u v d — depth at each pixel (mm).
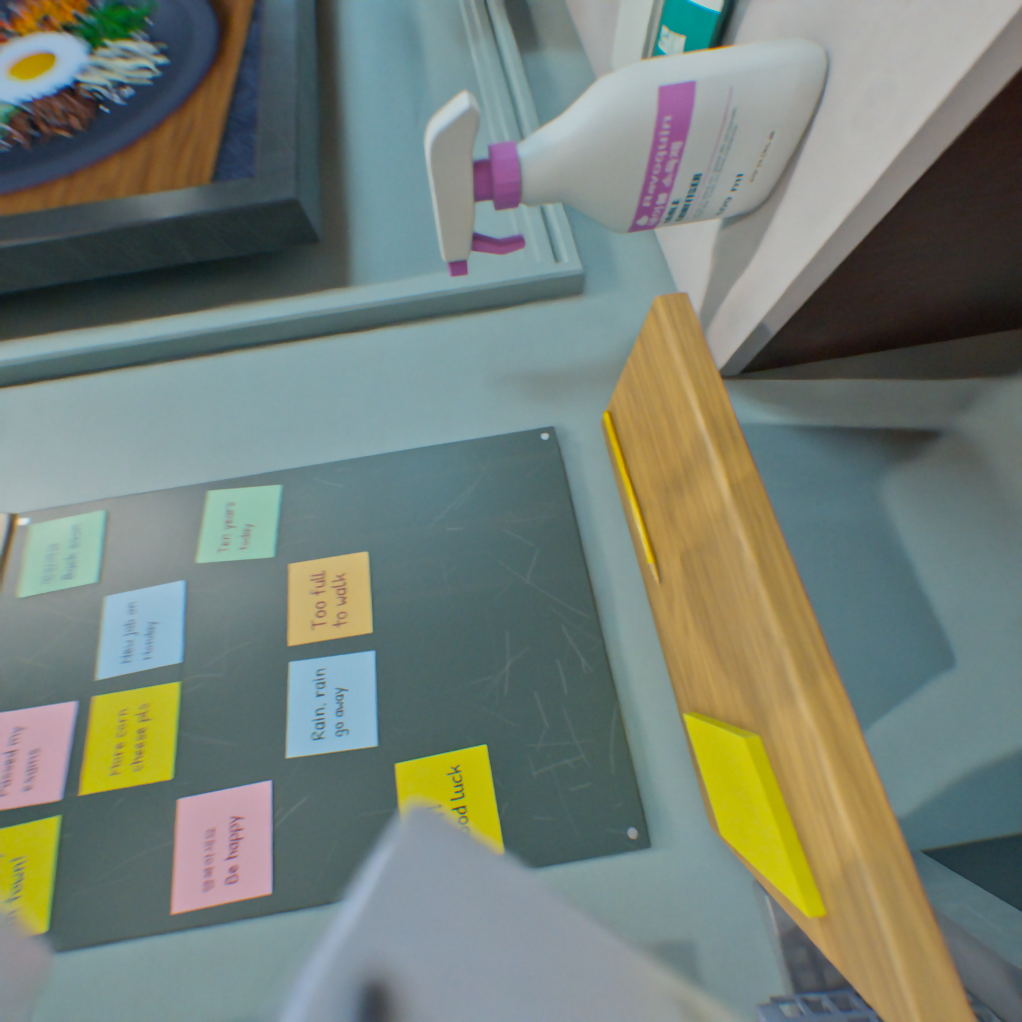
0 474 366
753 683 181
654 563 271
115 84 426
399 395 374
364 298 376
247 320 374
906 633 293
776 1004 205
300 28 428
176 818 266
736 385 363
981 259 265
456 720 277
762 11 245
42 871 259
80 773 276
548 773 265
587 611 296
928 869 235
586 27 505
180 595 311
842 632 295
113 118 408
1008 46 151
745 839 198
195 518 331
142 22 462
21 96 427
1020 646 288
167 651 298
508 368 379
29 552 327
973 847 246
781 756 169
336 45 554
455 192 241
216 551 321
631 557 319
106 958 254
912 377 358
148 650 299
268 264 432
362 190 462
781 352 338
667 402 218
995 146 189
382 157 478
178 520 331
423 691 283
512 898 52
